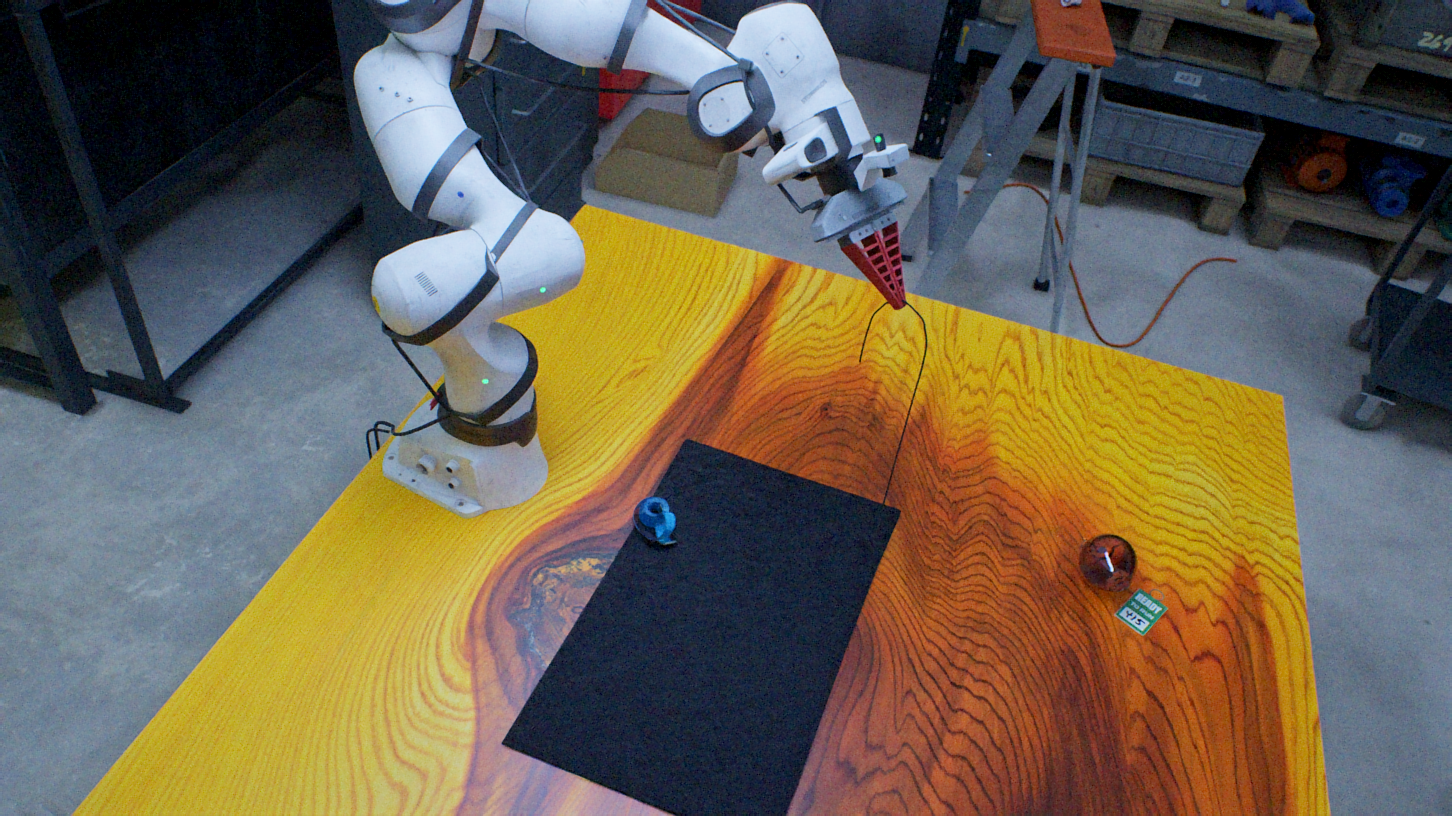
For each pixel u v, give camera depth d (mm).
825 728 1259
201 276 2867
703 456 1559
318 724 1186
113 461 2366
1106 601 1455
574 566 1389
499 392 1327
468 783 1157
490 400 1331
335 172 3311
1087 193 3714
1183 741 1306
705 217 3379
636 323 1773
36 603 2083
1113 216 3696
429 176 1226
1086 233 3591
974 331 1871
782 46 1143
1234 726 1331
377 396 2615
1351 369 3199
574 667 1274
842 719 1271
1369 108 3357
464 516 1423
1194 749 1300
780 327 1812
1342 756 2190
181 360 2624
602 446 1555
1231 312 3346
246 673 1221
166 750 1143
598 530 1438
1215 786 1266
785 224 3405
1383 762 2192
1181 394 1811
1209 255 3583
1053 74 2459
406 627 1291
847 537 1478
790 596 1391
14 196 2121
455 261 1200
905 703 1298
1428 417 3070
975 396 1741
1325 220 3545
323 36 2963
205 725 1169
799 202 3513
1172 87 3459
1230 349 3198
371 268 2982
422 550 1378
